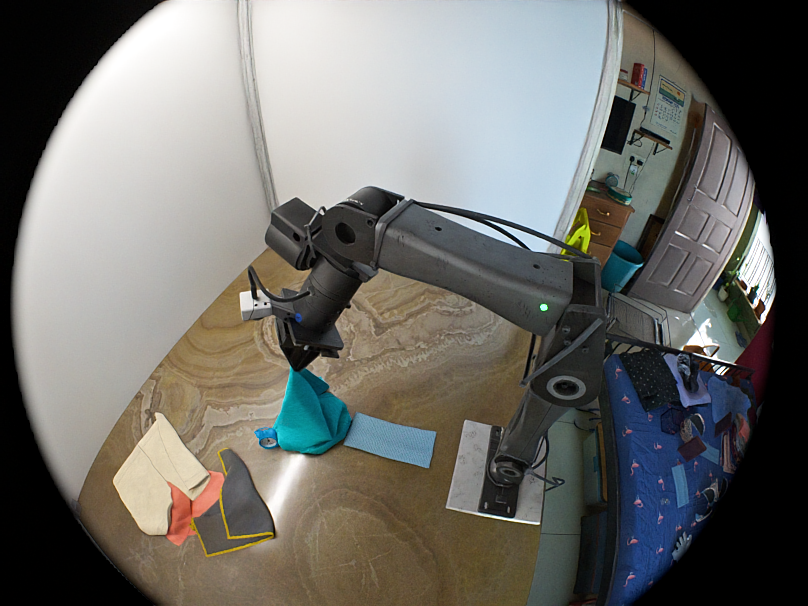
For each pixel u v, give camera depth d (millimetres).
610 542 646
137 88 373
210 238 775
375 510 466
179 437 529
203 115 596
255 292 311
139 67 343
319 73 648
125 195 465
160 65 396
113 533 312
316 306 334
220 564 354
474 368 702
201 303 798
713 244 1445
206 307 823
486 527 438
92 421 442
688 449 689
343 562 393
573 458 1194
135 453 474
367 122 724
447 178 777
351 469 523
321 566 384
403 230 233
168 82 446
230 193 802
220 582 326
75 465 356
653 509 604
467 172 746
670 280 1832
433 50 543
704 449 612
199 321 786
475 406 627
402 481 508
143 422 538
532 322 219
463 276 226
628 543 568
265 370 680
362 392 650
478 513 447
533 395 276
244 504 437
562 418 1358
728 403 793
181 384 629
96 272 439
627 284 2216
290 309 343
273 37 583
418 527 444
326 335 362
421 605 336
